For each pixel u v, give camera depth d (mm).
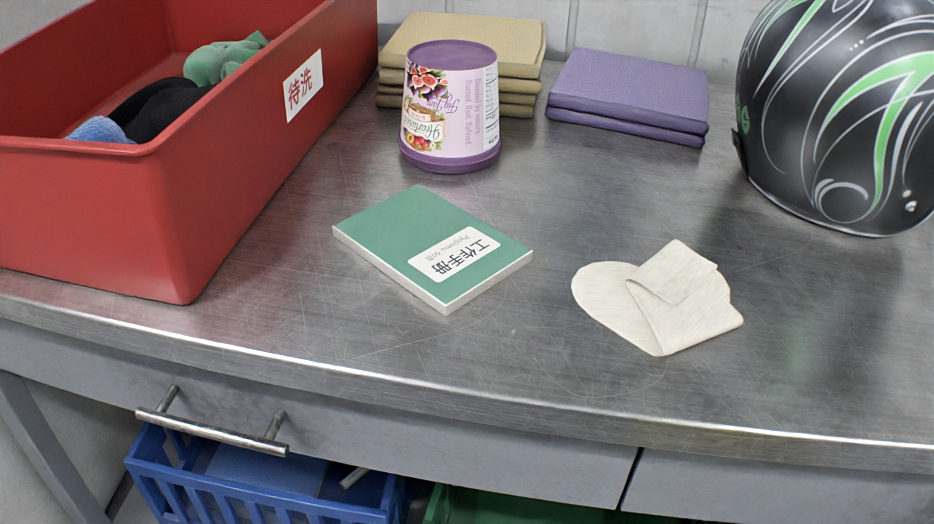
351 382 475
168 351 500
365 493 1056
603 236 610
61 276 522
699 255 584
